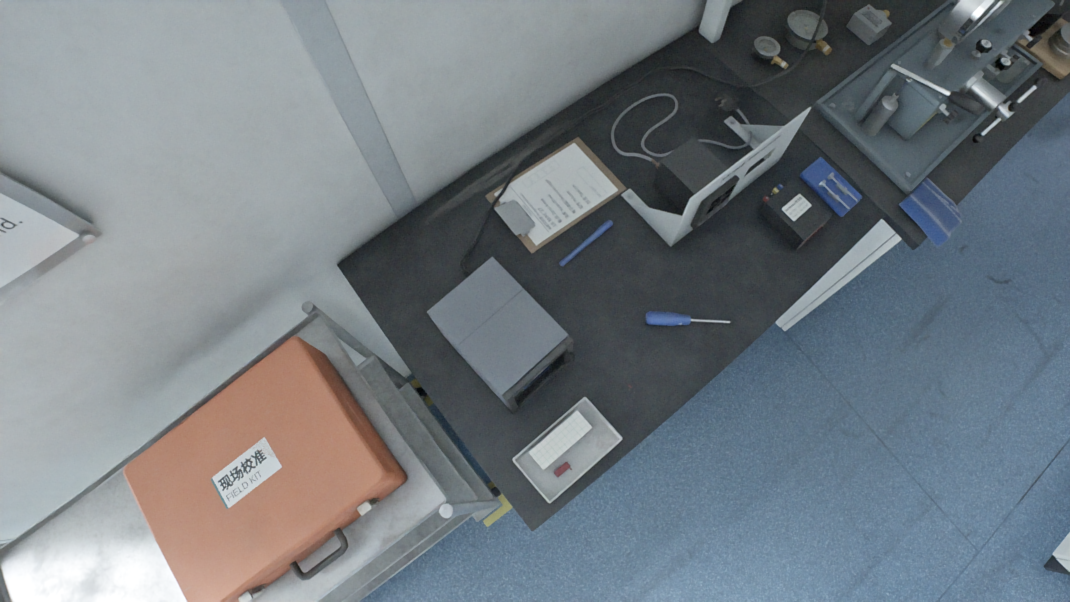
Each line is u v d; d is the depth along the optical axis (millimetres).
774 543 1664
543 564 1662
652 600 1618
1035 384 1808
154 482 812
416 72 826
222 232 800
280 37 619
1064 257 1977
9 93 468
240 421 846
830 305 1926
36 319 667
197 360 993
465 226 1099
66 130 524
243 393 861
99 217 626
